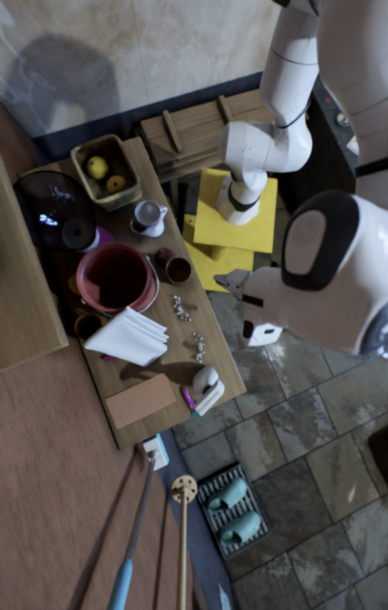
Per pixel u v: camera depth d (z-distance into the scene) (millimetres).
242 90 1224
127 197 727
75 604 361
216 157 1177
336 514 1427
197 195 1593
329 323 230
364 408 1514
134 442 681
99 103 1002
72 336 684
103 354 702
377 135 279
